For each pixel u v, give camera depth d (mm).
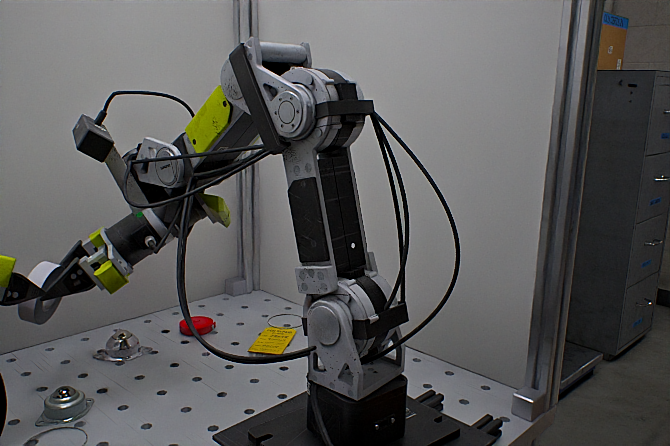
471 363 802
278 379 771
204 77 977
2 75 763
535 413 686
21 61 776
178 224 719
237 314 986
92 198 877
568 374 2431
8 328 823
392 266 873
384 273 886
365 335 534
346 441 551
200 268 1038
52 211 838
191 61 955
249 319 966
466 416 694
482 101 731
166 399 716
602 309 2764
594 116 2663
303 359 829
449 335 820
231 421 673
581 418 2292
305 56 602
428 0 763
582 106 627
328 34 892
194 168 653
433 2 758
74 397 673
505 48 700
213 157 652
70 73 823
